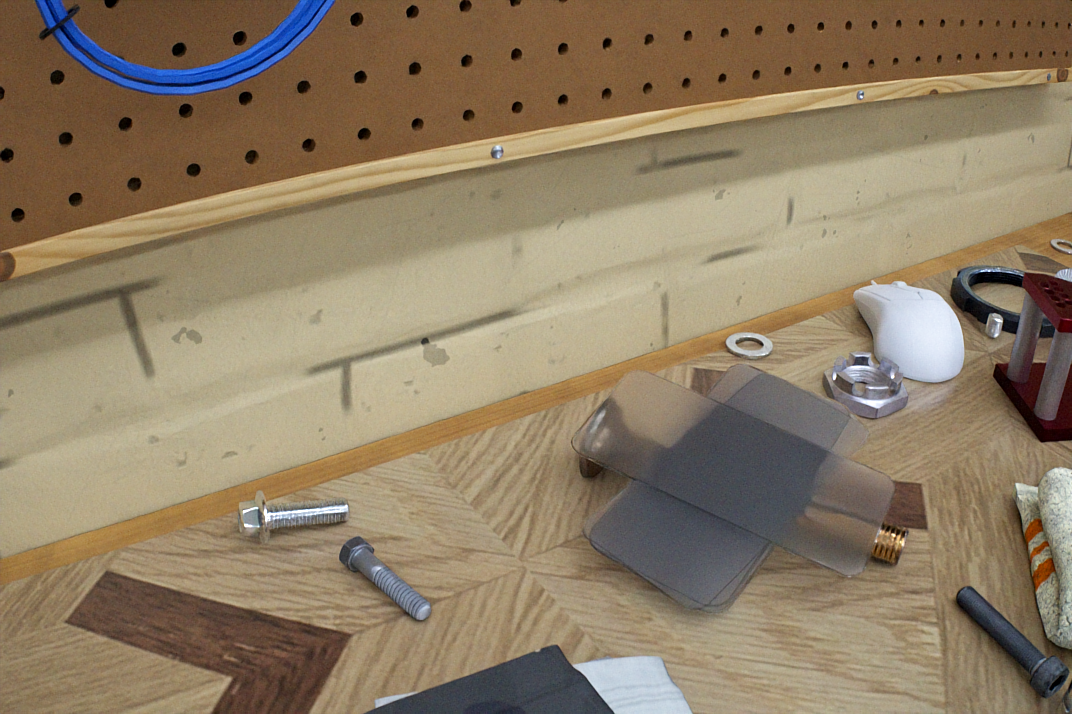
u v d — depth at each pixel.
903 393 0.517
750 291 0.613
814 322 0.613
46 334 0.382
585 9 0.427
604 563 0.414
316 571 0.409
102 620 0.374
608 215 0.524
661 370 0.560
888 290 0.583
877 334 0.567
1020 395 0.512
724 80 0.491
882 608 0.382
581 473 0.455
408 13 0.412
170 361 0.422
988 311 0.605
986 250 0.728
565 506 0.450
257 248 0.423
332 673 0.356
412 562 0.415
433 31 0.393
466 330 0.506
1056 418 0.489
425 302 0.485
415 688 0.351
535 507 0.450
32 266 0.338
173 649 0.363
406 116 0.404
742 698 0.344
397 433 0.511
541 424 0.512
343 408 0.485
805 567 0.408
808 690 0.345
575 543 0.426
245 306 0.432
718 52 0.479
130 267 0.393
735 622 0.380
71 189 0.338
